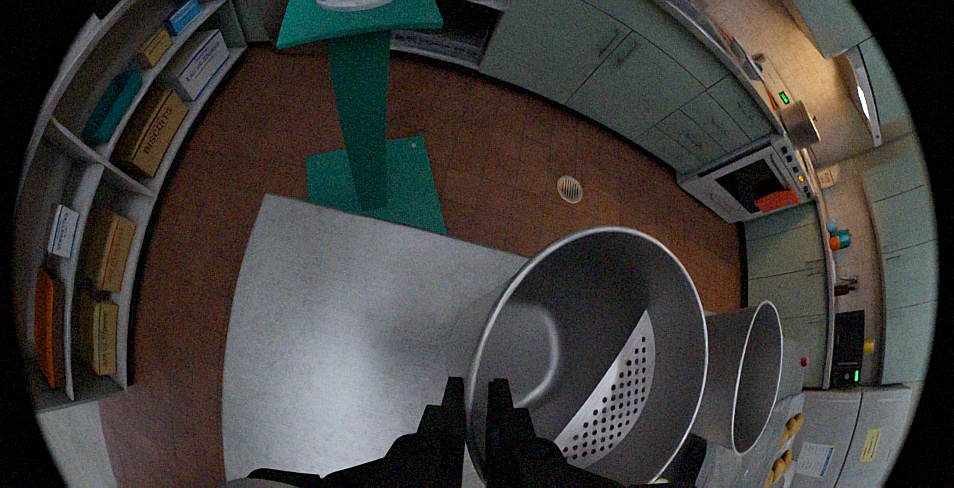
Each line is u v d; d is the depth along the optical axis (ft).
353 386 0.614
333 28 0.799
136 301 2.268
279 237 0.614
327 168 3.453
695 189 5.034
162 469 1.856
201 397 2.509
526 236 4.098
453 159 3.984
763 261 4.995
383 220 0.692
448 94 4.143
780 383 1.265
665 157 4.747
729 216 5.422
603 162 4.764
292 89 3.466
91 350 1.235
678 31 2.136
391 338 0.656
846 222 2.961
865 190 1.971
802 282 3.697
